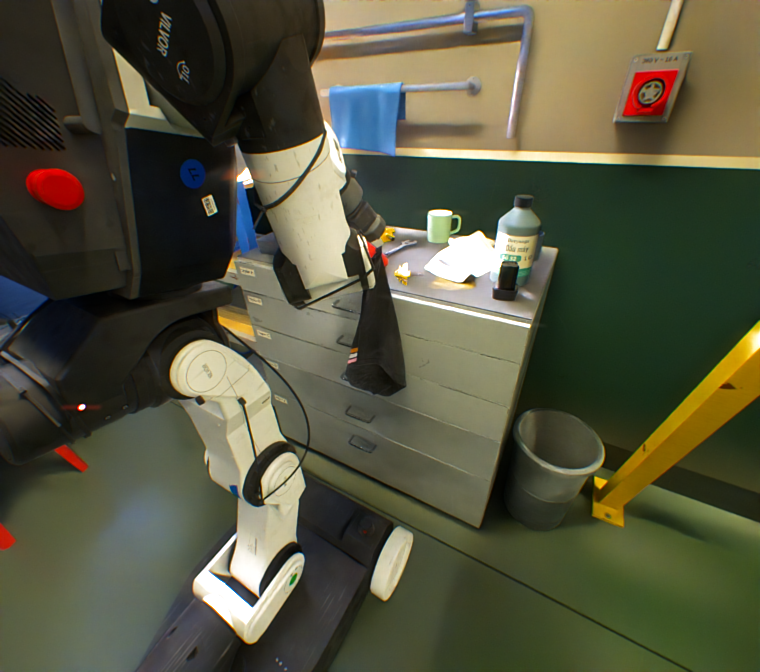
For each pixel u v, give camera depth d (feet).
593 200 3.295
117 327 1.348
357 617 3.453
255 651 2.830
